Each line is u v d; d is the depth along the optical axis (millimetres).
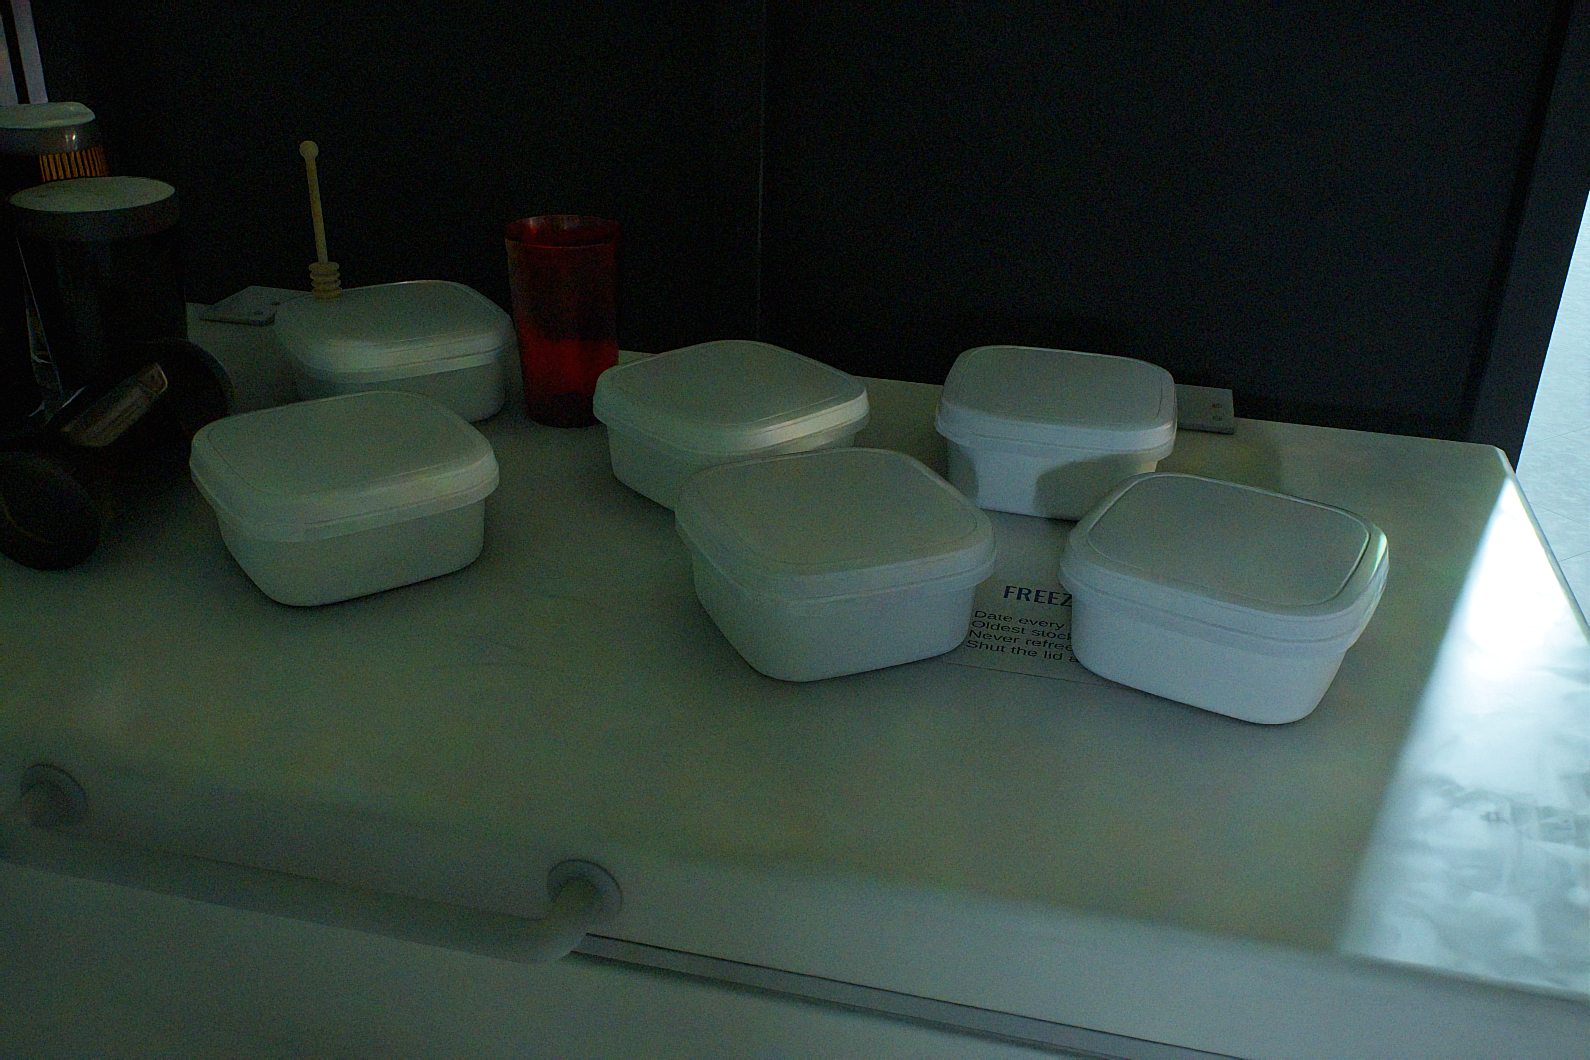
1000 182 1195
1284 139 1133
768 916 634
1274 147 1137
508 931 616
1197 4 1108
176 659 756
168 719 707
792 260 1262
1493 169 1109
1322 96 1115
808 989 644
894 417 1083
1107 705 743
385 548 806
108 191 974
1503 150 1102
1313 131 1126
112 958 747
